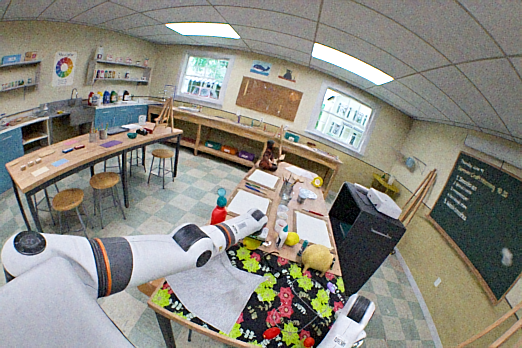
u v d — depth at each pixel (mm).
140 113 3371
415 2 432
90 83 2042
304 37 1792
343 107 3427
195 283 632
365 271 1421
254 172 1752
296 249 980
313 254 776
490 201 1079
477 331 747
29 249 98
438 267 1712
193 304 556
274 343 517
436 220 1998
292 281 779
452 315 1180
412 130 3041
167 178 2684
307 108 3523
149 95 3912
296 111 3571
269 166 1892
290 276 802
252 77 3424
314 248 783
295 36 1840
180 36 2601
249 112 3781
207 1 1235
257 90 3516
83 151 1162
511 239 700
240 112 3813
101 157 1261
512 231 704
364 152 3659
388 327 1421
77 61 1600
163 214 1984
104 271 193
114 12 1181
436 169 2203
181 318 502
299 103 3484
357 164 3810
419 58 1009
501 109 592
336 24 1206
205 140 4238
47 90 1324
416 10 493
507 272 655
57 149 1043
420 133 2750
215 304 583
